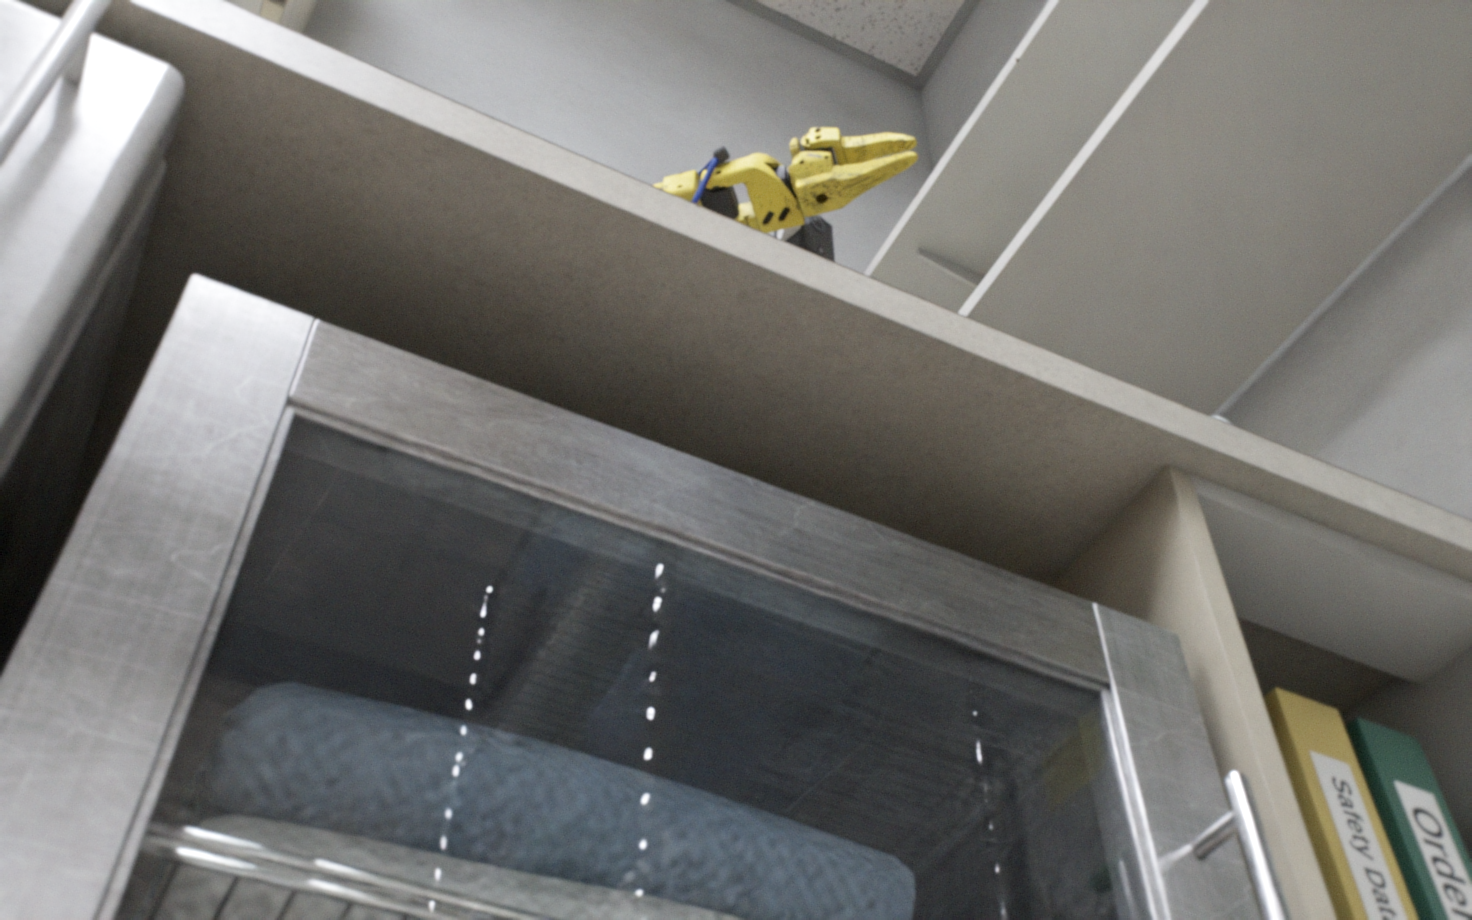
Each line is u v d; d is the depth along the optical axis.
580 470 0.788
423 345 0.978
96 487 0.649
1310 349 1.472
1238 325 1.476
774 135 2.385
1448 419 1.282
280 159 0.888
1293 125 1.331
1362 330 1.415
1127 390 1.033
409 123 0.870
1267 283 1.442
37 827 0.544
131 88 0.785
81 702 0.581
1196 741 0.867
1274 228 1.401
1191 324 1.475
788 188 1.263
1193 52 1.285
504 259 0.932
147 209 0.838
